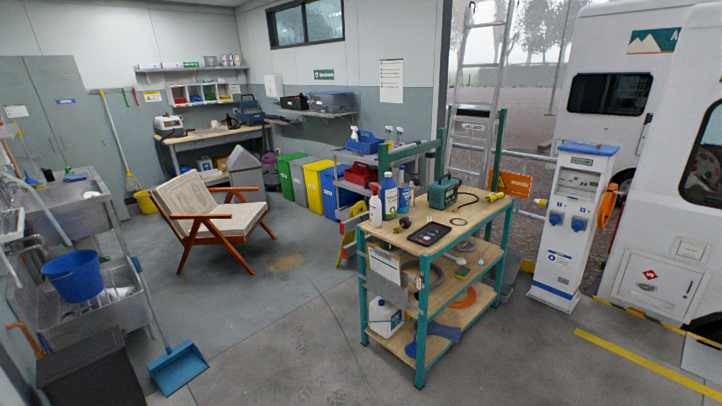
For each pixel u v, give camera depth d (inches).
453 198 77.61
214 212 124.14
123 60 163.01
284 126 190.46
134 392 66.66
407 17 110.54
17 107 125.72
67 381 57.61
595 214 80.65
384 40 120.32
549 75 1069.78
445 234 64.70
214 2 177.38
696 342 80.34
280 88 177.73
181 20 175.46
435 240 62.09
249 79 204.45
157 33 169.70
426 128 118.39
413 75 115.70
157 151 183.89
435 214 74.16
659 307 89.65
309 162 161.10
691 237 80.79
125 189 178.01
